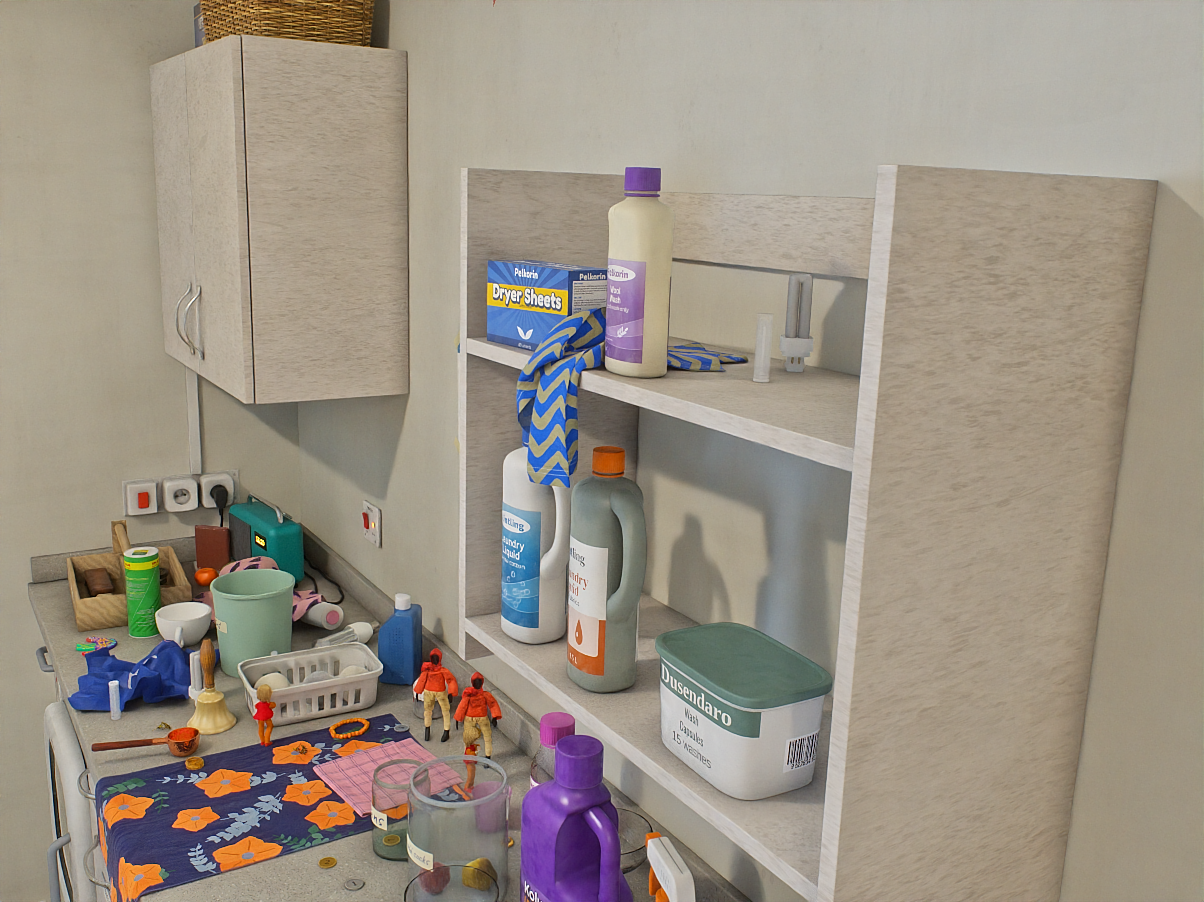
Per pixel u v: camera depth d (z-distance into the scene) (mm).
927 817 884
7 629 2599
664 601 1523
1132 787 948
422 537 2235
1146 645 925
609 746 1684
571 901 1295
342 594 2573
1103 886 981
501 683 1985
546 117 1673
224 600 2095
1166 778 921
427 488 2190
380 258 2132
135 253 2583
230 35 1912
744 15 1276
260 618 2105
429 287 2094
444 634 2184
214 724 1921
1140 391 909
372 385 2175
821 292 1211
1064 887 1016
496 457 1424
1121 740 953
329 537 2741
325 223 2061
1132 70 890
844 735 815
